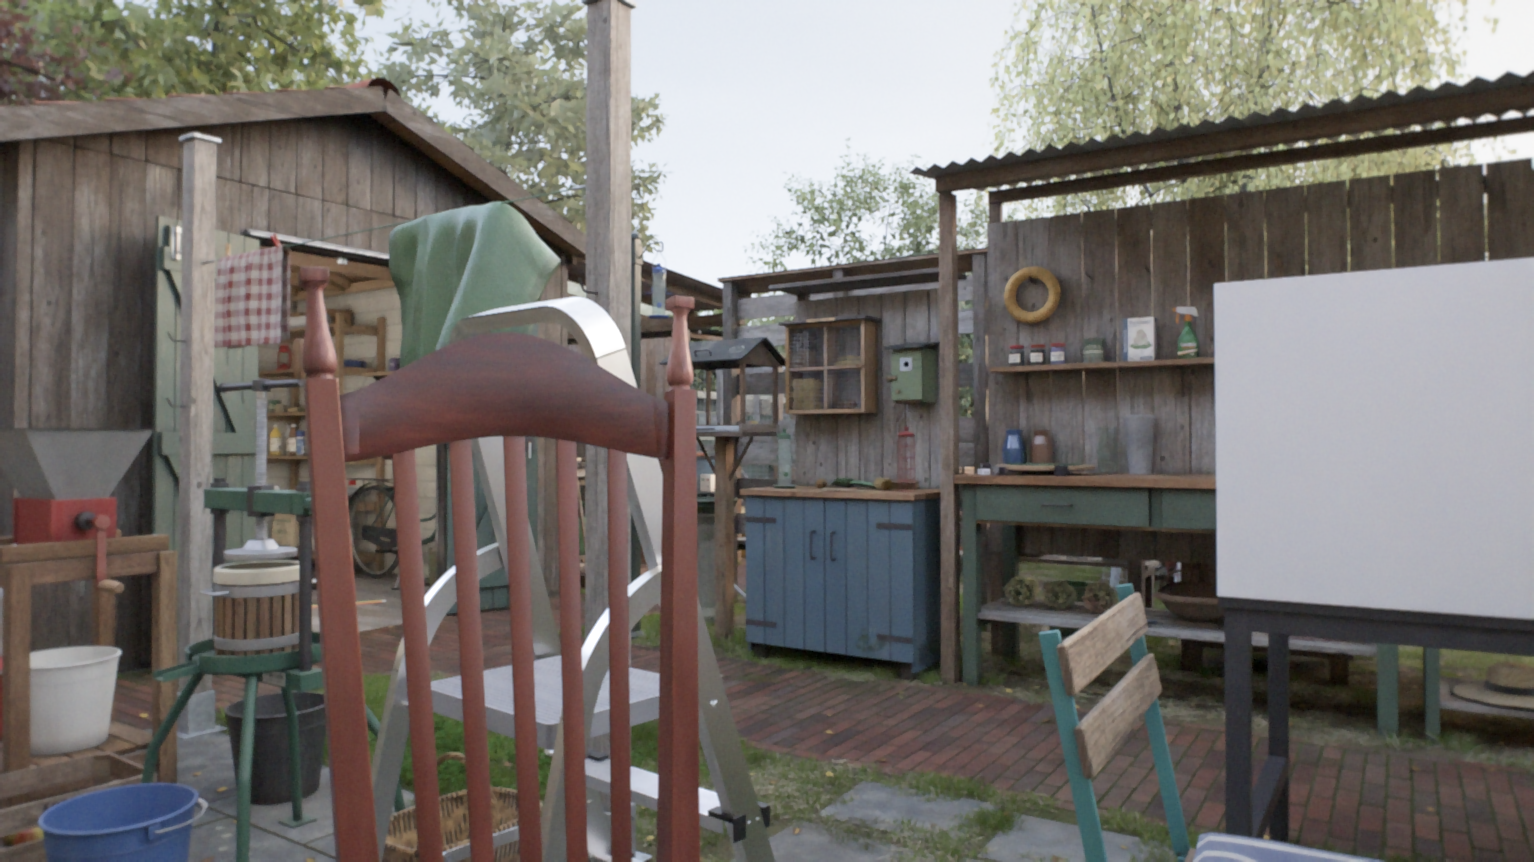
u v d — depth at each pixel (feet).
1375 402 5.829
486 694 4.891
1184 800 9.101
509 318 4.857
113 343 14.123
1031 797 9.164
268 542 7.530
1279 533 6.106
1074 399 14.595
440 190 19.028
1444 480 5.632
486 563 5.553
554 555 21.467
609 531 2.947
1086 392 14.500
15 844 7.569
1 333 13.355
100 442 9.137
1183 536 13.734
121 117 13.576
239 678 13.888
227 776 9.788
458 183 19.400
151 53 37.242
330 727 2.443
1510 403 5.463
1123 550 14.177
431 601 5.286
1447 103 10.428
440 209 19.024
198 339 11.295
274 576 7.338
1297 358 6.064
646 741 10.918
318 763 9.352
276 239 10.455
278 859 7.836
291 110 15.706
